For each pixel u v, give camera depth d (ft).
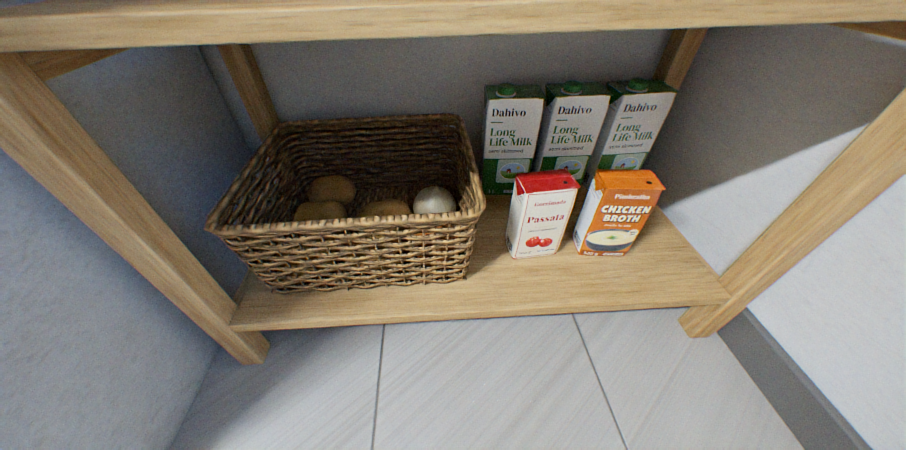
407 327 1.732
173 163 1.422
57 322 0.962
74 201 0.848
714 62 1.651
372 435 1.360
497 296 1.418
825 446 1.212
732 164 1.579
